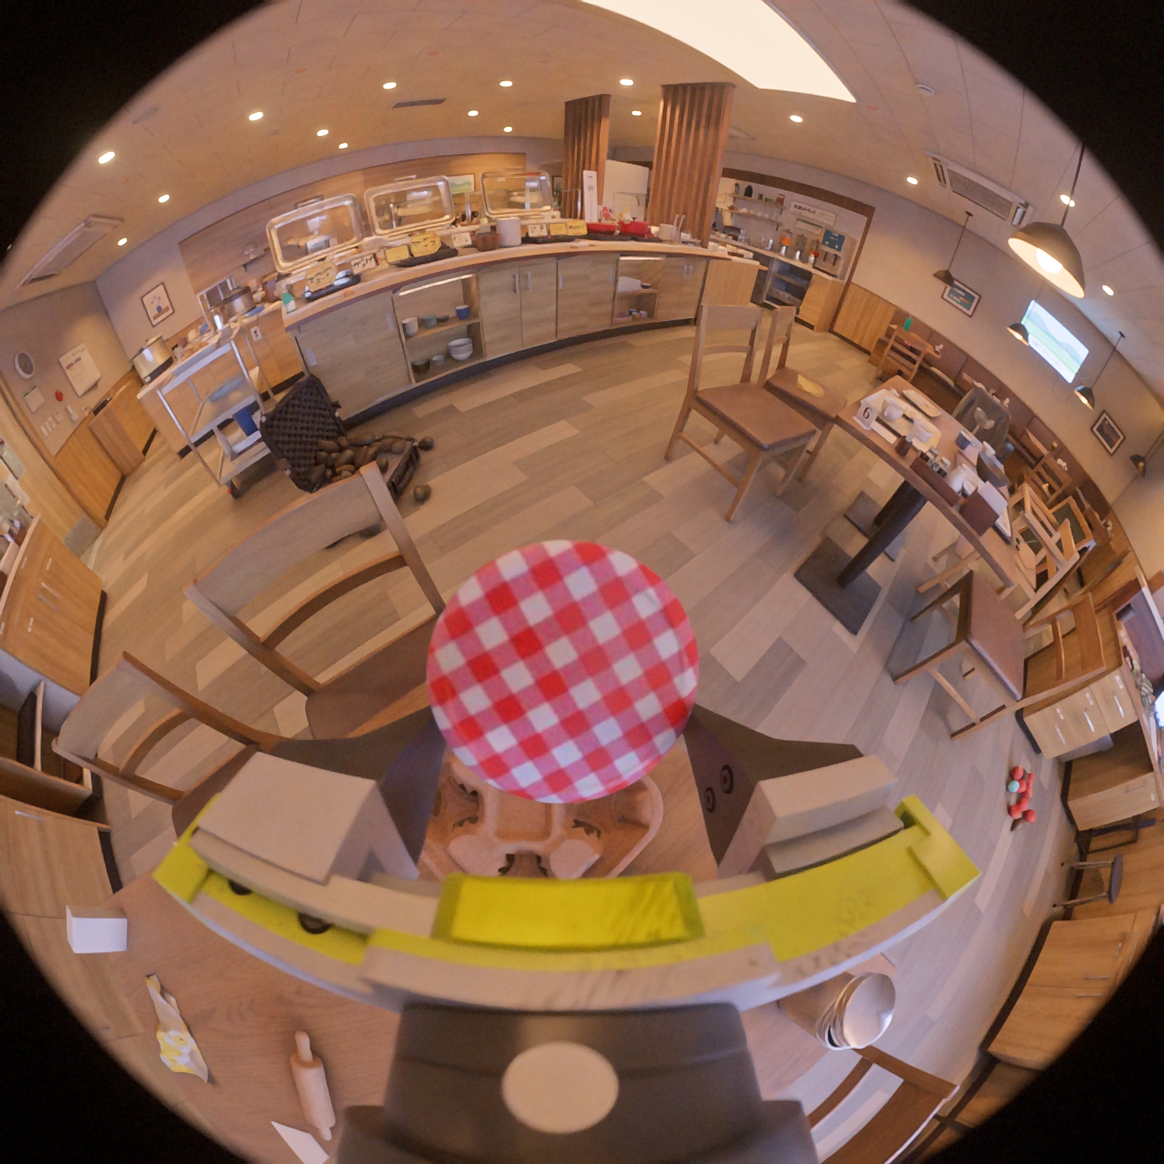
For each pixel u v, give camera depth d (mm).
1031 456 2220
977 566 1566
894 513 1024
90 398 1082
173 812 406
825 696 1131
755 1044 165
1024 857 583
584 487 1609
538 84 1174
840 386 2684
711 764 96
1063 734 682
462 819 322
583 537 1455
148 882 157
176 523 1453
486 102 1477
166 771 743
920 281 2361
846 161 1534
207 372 1600
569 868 267
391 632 1195
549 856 272
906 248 2186
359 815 56
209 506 1527
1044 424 1858
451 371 2024
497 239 1472
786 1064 134
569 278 1971
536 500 1553
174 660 1006
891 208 1910
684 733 123
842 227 2656
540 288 1920
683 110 1271
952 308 2230
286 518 448
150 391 1251
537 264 1761
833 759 75
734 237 3872
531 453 1728
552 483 1615
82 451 1067
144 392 1199
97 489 1329
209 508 1517
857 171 1660
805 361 2910
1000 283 1415
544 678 105
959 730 966
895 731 1044
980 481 764
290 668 593
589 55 695
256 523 1451
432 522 1469
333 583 592
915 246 2063
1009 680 690
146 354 1053
